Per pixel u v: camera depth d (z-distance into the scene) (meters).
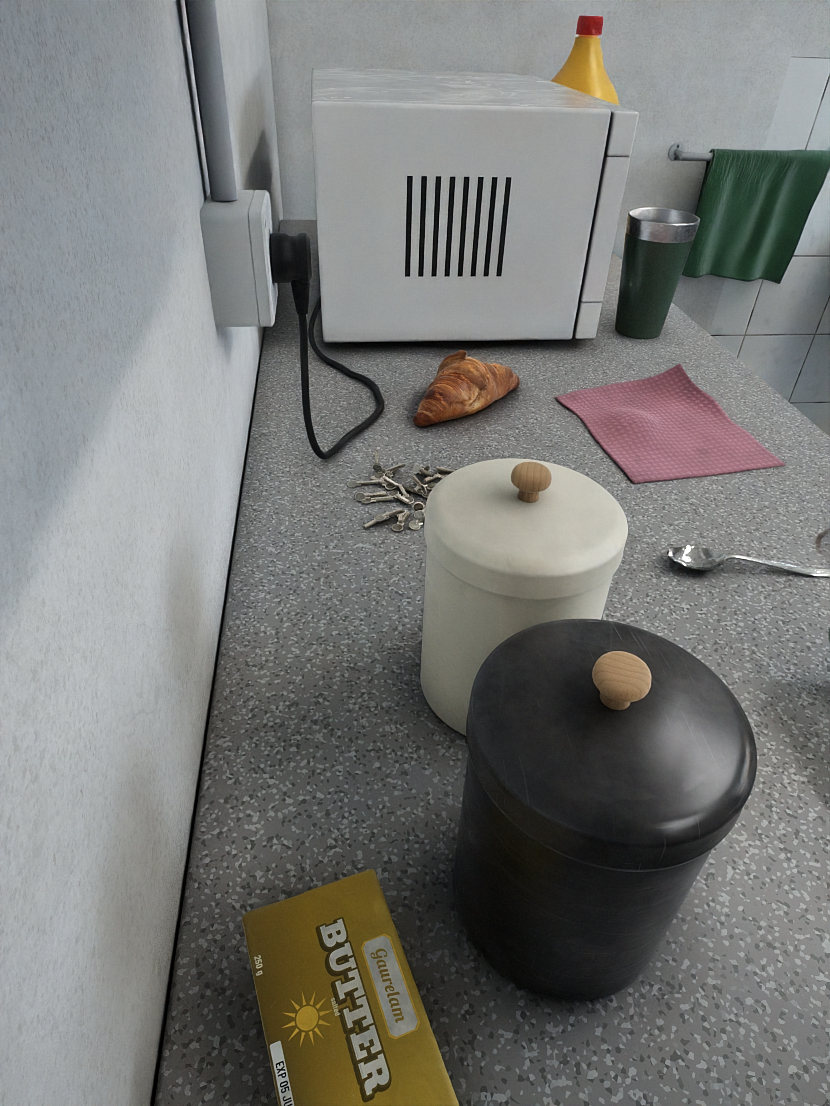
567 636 0.301
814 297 1.820
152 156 0.369
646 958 0.312
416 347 0.919
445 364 0.773
